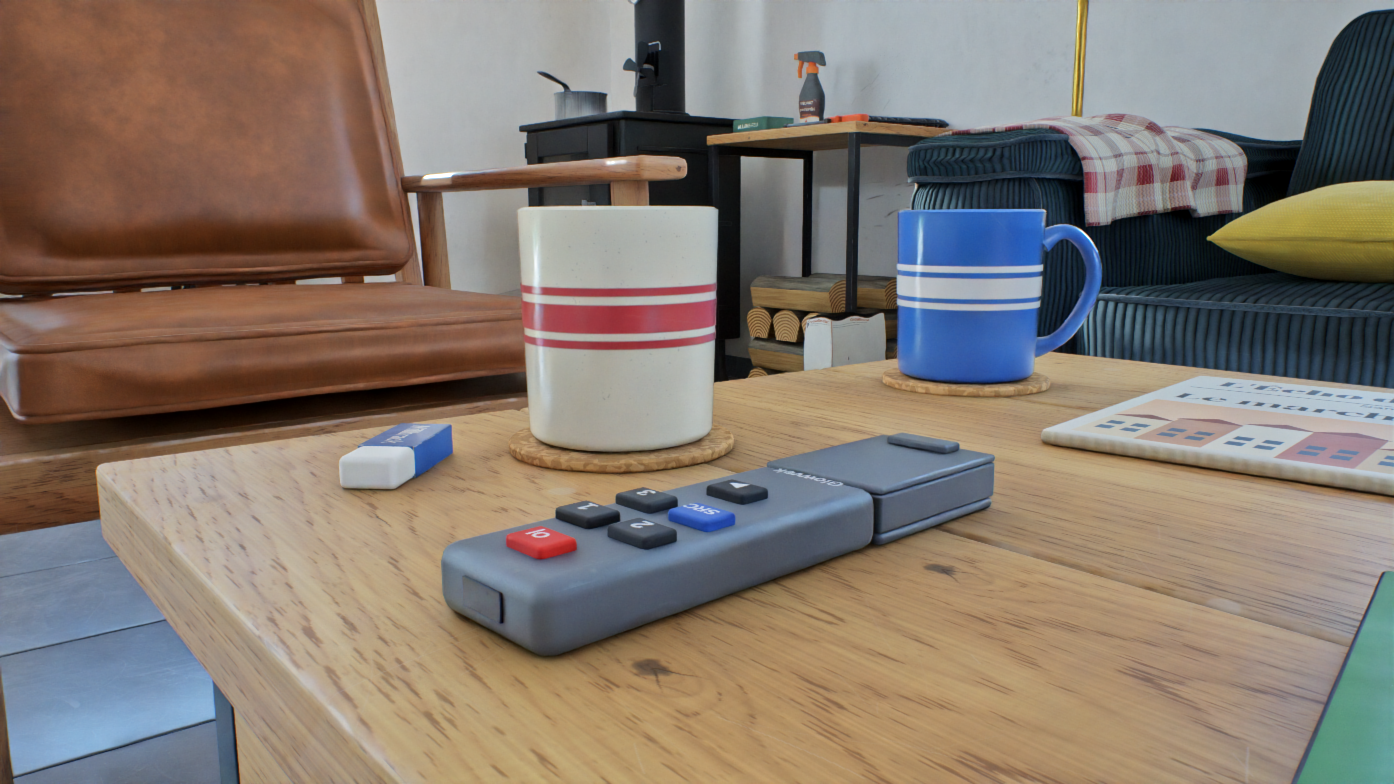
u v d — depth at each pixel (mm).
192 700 1113
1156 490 360
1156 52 2202
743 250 3305
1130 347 1225
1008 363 558
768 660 222
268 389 918
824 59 2819
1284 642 230
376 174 1465
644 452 400
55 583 1476
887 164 2808
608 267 381
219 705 409
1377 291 1095
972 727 192
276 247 1357
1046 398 546
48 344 811
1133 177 1385
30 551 1620
